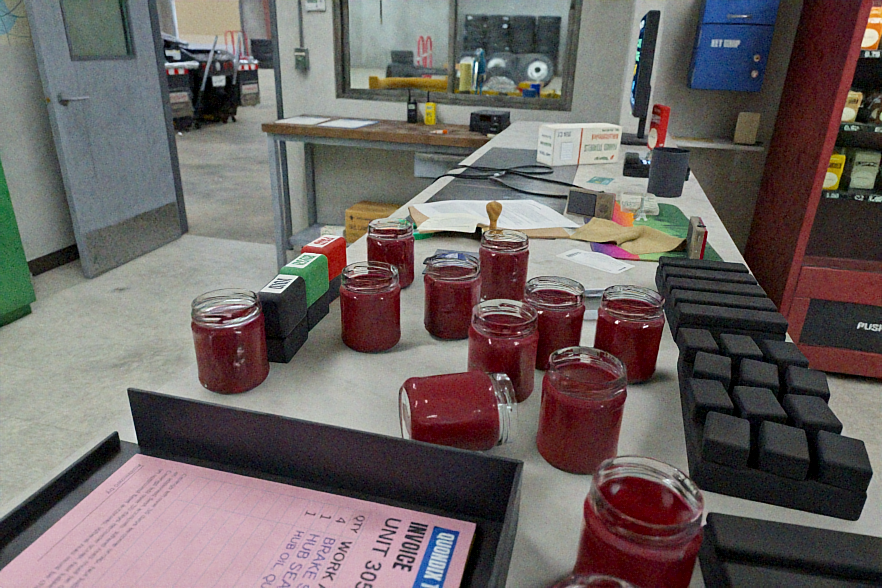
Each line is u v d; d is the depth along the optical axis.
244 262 3.845
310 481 0.469
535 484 0.481
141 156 3.780
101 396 2.394
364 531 0.415
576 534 0.433
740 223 3.302
